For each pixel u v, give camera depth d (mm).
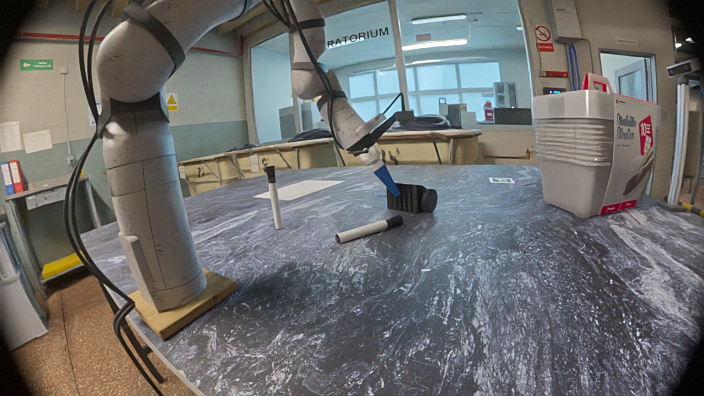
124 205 192
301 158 2035
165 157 223
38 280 1088
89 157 1846
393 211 573
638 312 133
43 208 1363
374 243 415
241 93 4022
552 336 157
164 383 760
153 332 200
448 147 1479
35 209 1281
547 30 1941
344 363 180
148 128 218
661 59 1282
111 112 173
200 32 215
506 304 217
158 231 216
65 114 1497
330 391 152
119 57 148
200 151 3391
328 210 629
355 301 267
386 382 157
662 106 1436
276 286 307
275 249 422
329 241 440
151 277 213
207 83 3337
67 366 647
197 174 2787
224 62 3563
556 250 293
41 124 1274
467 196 632
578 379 107
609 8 1439
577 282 213
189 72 2996
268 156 2199
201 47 3086
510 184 716
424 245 386
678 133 267
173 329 204
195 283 257
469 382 141
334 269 343
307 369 175
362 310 250
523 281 247
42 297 1152
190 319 226
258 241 463
